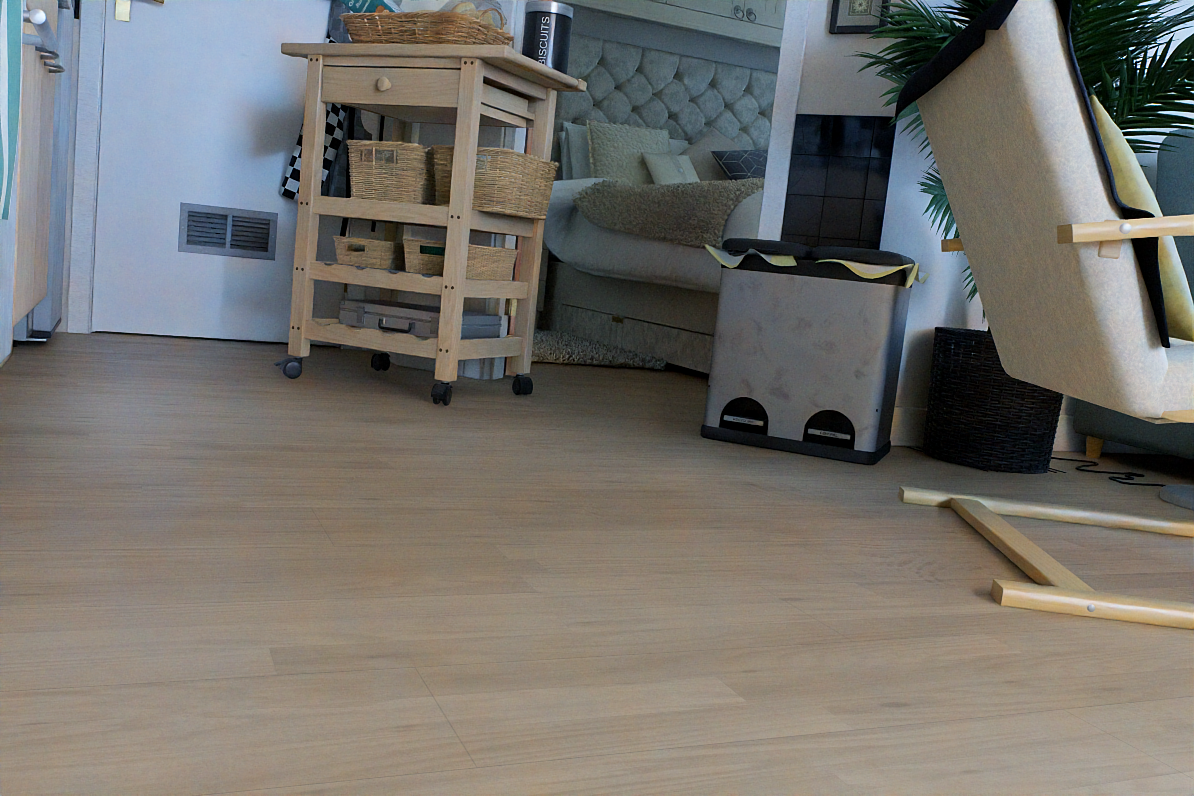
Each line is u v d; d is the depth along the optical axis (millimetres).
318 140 2683
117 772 732
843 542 1609
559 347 4129
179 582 1127
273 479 1632
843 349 2343
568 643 1067
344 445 1954
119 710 823
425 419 2337
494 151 2533
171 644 961
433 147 2599
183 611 1045
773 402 2414
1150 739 977
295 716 844
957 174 1751
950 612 1308
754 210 3386
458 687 932
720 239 3495
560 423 2479
